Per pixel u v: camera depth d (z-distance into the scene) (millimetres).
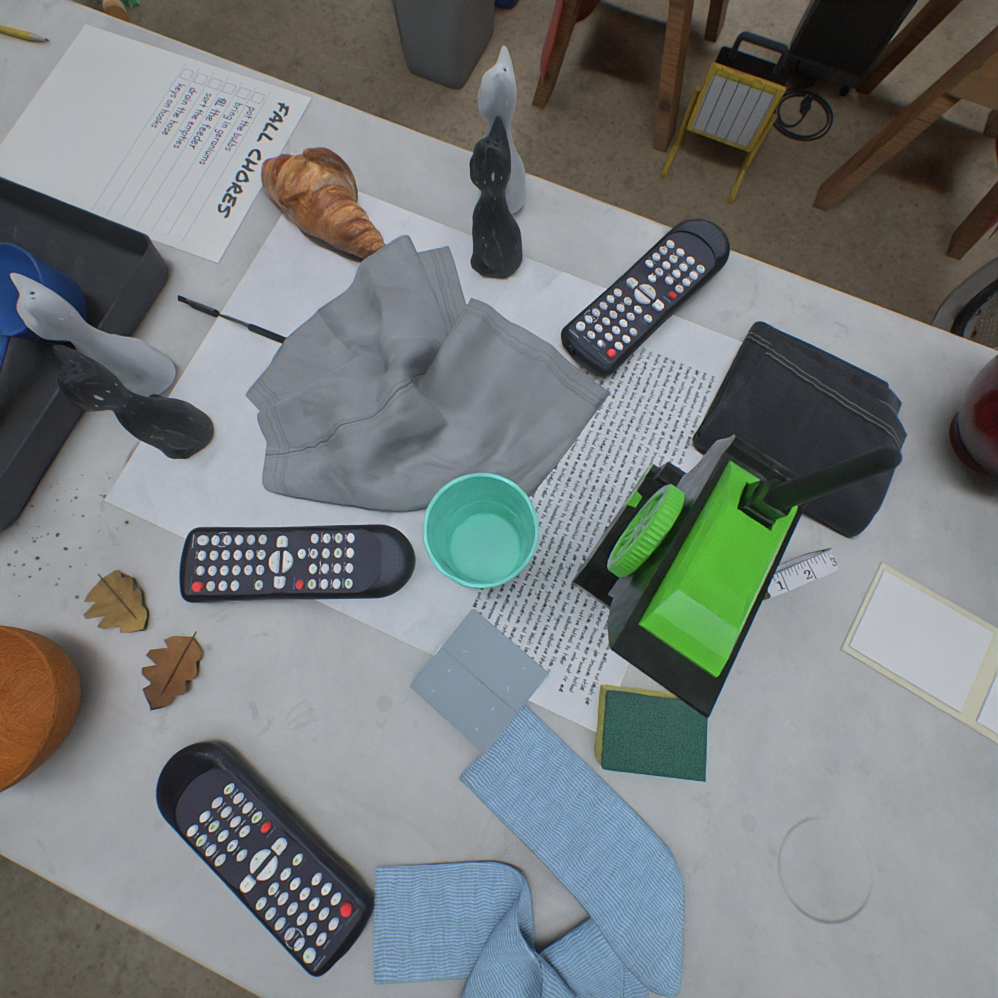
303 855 312
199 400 394
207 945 319
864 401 376
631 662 172
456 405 387
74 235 421
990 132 1332
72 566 368
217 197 432
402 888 323
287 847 313
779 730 346
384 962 315
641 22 1421
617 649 173
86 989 945
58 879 327
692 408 393
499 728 333
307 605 363
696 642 172
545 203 432
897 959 319
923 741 345
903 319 410
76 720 347
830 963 318
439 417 371
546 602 363
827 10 1227
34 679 344
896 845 332
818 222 1288
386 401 343
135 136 445
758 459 204
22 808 335
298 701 349
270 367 395
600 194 1304
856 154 1202
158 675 350
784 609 363
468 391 385
